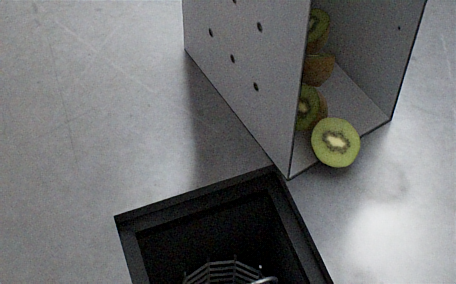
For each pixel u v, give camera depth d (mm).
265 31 636
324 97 752
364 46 774
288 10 581
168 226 723
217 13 720
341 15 791
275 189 743
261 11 627
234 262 787
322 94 752
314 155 752
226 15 701
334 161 720
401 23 698
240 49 704
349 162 722
